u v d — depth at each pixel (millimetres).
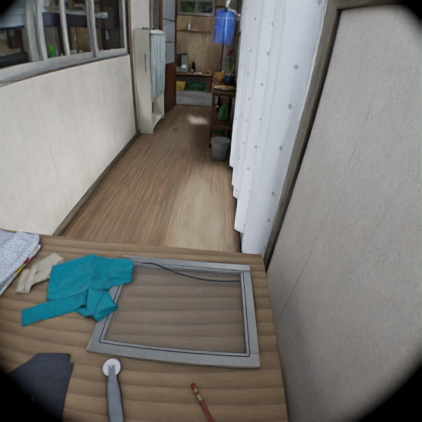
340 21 496
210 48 6190
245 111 1481
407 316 273
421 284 260
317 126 616
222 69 4615
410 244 288
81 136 1906
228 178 2566
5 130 1118
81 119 1876
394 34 322
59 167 1644
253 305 632
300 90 635
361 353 351
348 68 468
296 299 658
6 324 524
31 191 1370
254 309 623
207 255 783
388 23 333
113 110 2488
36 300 595
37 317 550
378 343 317
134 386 459
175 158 2885
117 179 2397
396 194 324
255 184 1112
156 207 2060
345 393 365
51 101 1469
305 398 508
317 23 536
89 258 709
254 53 1284
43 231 1510
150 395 448
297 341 612
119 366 481
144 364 499
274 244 907
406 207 302
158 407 430
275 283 866
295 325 640
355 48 440
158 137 3417
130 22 2609
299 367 573
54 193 1609
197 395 450
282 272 801
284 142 733
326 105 569
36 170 1401
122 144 2846
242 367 505
